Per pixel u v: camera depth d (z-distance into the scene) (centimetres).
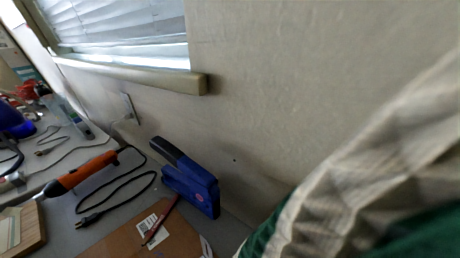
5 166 70.8
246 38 22.0
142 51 56.0
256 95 24.6
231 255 31.5
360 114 18.3
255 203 38.4
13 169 66.3
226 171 39.9
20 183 59.0
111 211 44.2
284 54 20.0
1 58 232.2
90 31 65.3
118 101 69.8
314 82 19.3
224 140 34.6
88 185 53.7
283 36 19.3
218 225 36.2
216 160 40.5
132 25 45.1
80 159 66.3
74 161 65.9
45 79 232.3
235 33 22.6
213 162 41.9
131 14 42.3
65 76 122.9
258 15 20.0
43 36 101.9
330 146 21.5
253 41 21.5
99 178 55.5
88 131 74.9
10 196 56.0
